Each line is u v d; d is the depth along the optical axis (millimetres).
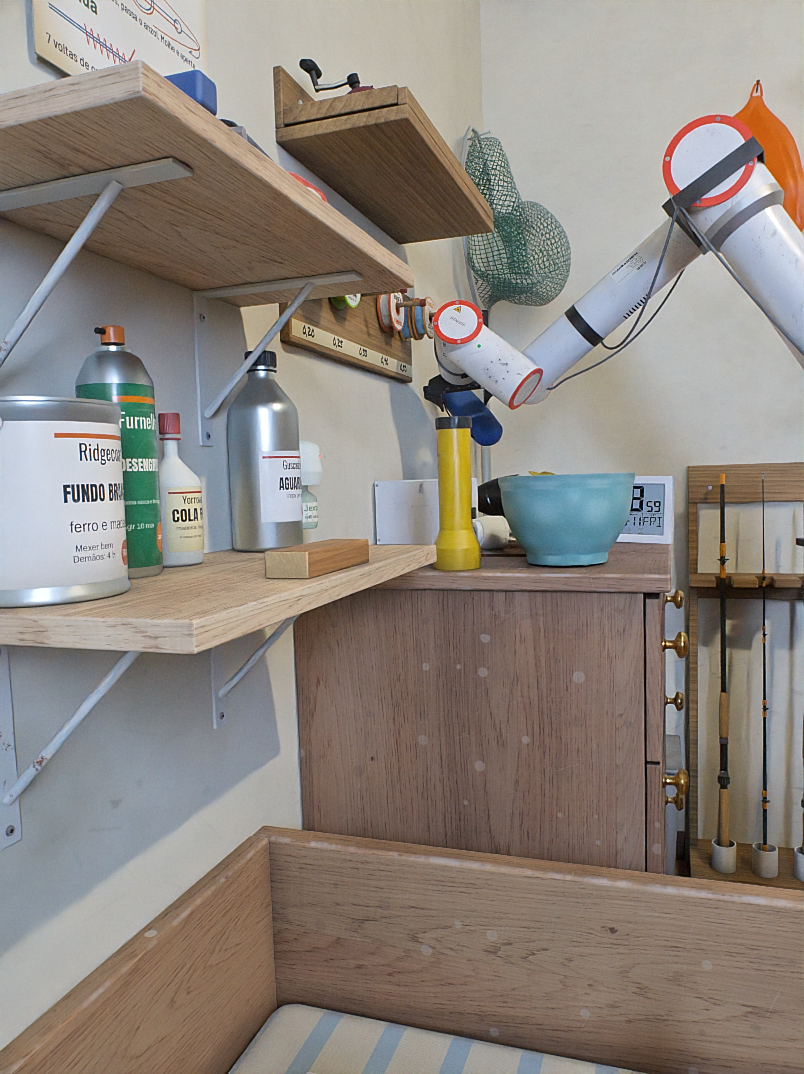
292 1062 756
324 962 857
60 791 609
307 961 864
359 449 1201
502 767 911
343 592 583
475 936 798
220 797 825
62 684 612
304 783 996
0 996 551
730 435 1889
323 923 854
